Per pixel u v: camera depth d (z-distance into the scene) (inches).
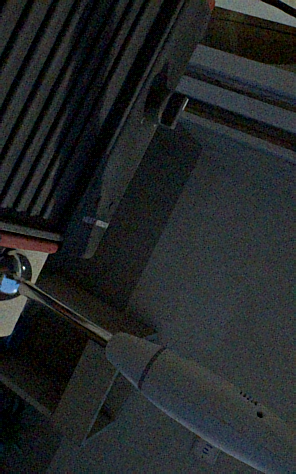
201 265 78.26
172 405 14.25
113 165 15.27
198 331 77.20
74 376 70.01
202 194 79.58
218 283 76.86
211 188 79.11
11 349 81.93
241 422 13.53
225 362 75.02
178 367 14.65
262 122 61.69
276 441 13.26
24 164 11.86
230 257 76.60
